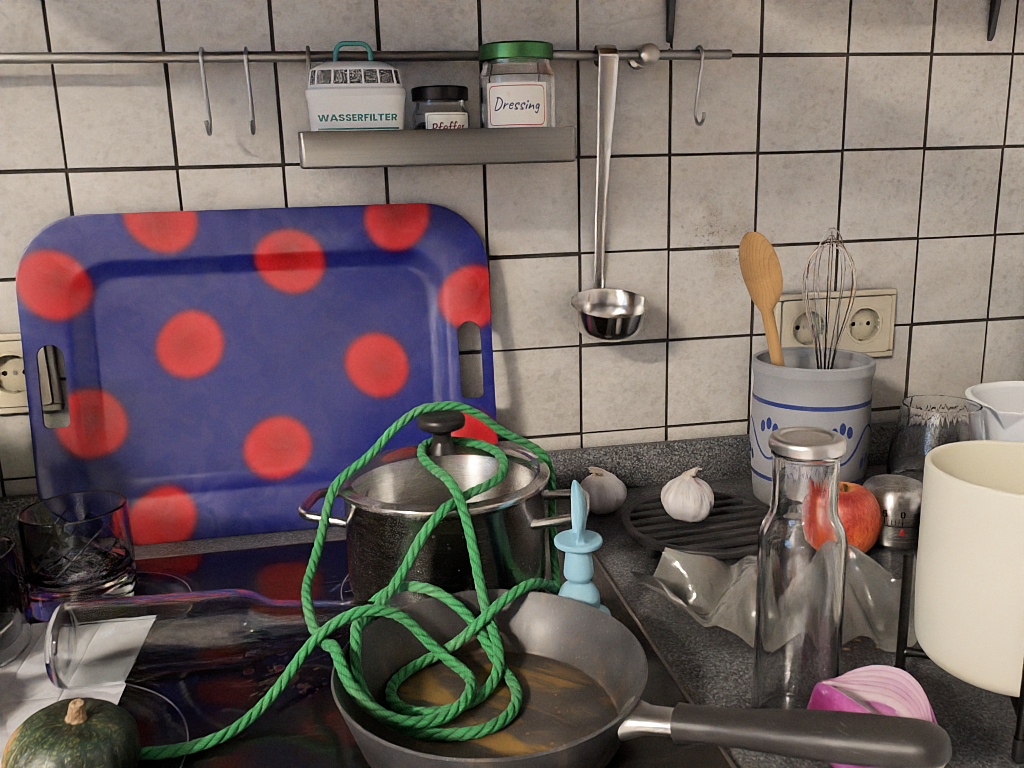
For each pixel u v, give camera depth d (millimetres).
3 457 903
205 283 897
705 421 1038
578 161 946
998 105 1019
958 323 1072
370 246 909
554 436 1009
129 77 848
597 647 620
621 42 926
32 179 852
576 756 488
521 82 797
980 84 1009
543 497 749
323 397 928
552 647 645
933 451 587
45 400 888
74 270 861
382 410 940
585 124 937
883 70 985
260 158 885
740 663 647
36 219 860
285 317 914
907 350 1068
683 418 1032
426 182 920
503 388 984
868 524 785
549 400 997
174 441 905
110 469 895
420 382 944
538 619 652
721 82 954
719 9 937
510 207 942
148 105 857
